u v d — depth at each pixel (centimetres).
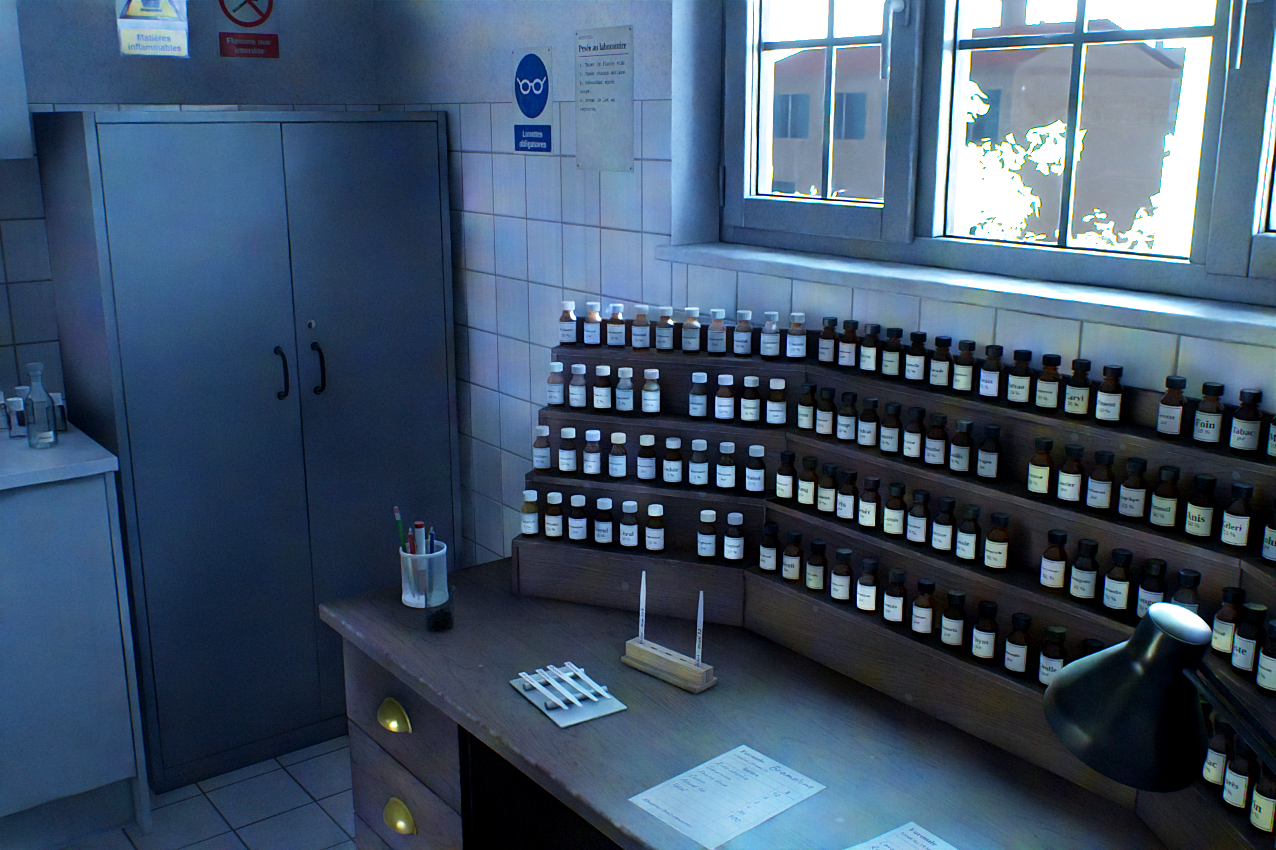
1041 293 184.8
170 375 280.6
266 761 314.2
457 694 185.1
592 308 227.5
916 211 217.6
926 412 194.6
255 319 290.2
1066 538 166.3
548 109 280.5
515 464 316.2
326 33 333.6
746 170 248.4
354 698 221.2
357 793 226.9
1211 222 173.8
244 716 307.7
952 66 210.4
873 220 222.9
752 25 242.3
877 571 191.0
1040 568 174.4
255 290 288.9
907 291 202.6
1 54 261.2
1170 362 170.8
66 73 296.8
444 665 194.9
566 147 277.6
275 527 303.2
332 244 298.2
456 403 327.8
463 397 332.8
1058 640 160.7
